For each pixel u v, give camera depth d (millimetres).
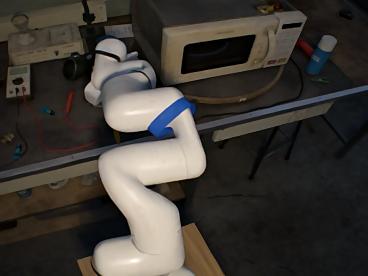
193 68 1123
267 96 1242
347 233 1864
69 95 1150
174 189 1781
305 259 1758
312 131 2299
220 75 1198
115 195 543
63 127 1089
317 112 1372
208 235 1810
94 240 1739
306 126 2322
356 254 1787
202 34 986
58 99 1157
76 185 1414
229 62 1156
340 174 2107
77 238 1735
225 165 2085
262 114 1188
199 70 1137
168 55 1016
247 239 1810
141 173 569
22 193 1293
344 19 1636
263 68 1266
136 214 544
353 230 1877
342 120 2385
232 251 1764
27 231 1568
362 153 2221
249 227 1854
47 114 1111
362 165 2162
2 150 1017
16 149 1007
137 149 581
